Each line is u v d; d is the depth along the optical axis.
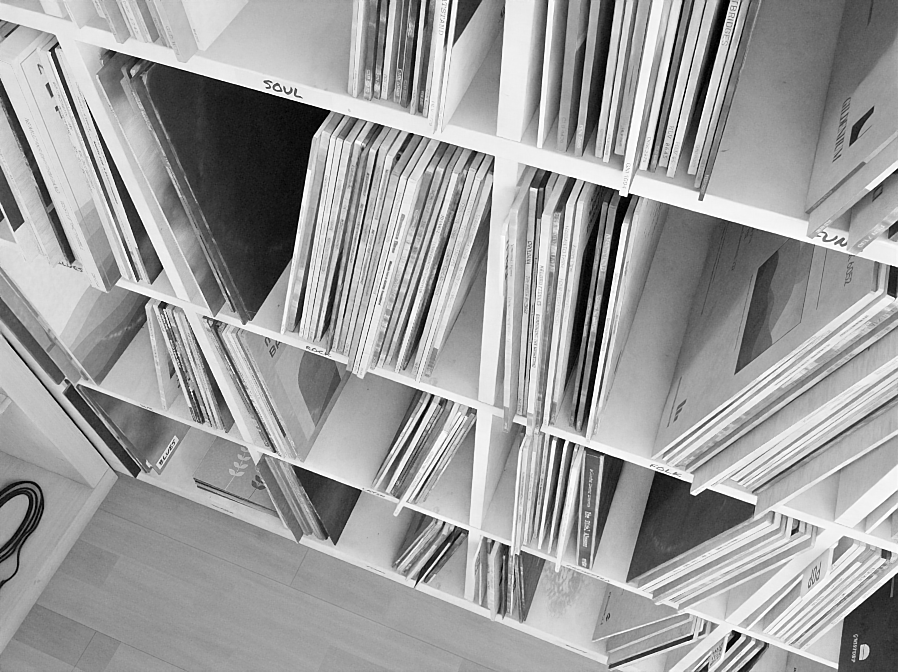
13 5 0.599
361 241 0.676
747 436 0.688
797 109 0.539
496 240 0.607
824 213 0.466
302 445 1.138
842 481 0.760
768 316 0.656
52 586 1.461
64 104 0.677
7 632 1.394
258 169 0.801
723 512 0.869
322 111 0.893
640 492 1.138
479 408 0.827
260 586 1.463
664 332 0.864
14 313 1.079
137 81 0.615
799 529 0.785
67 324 1.127
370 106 0.543
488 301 0.673
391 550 1.450
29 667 1.385
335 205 0.647
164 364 1.087
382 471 1.070
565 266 0.593
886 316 0.528
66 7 0.568
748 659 1.120
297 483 1.262
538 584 1.417
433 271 0.677
